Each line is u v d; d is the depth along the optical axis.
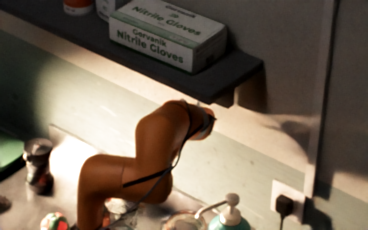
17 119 2.851
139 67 2.161
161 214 2.585
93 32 2.262
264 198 2.369
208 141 2.405
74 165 2.738
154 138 1.924
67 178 2.693
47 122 2.769
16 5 2.352
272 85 2.205
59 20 2.301
